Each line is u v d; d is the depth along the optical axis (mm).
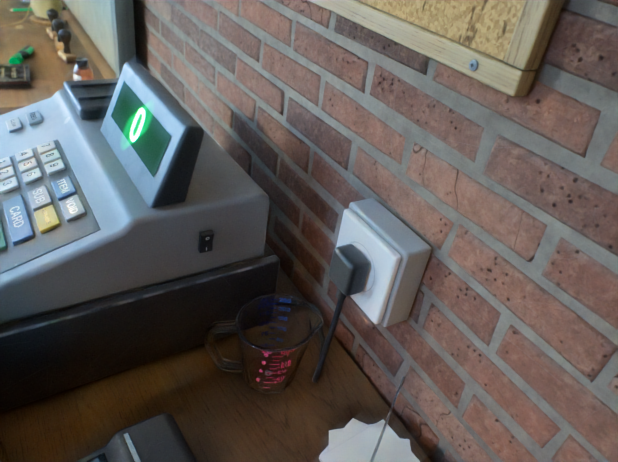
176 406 518
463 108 399
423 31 391
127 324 503
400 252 445
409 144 461
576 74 315
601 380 341
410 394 529
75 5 1610
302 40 576
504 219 383
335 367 589
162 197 469
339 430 492
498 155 374
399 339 528
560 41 318
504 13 333
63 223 469
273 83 661
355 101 518
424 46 393
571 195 331
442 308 465
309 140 610
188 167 466
